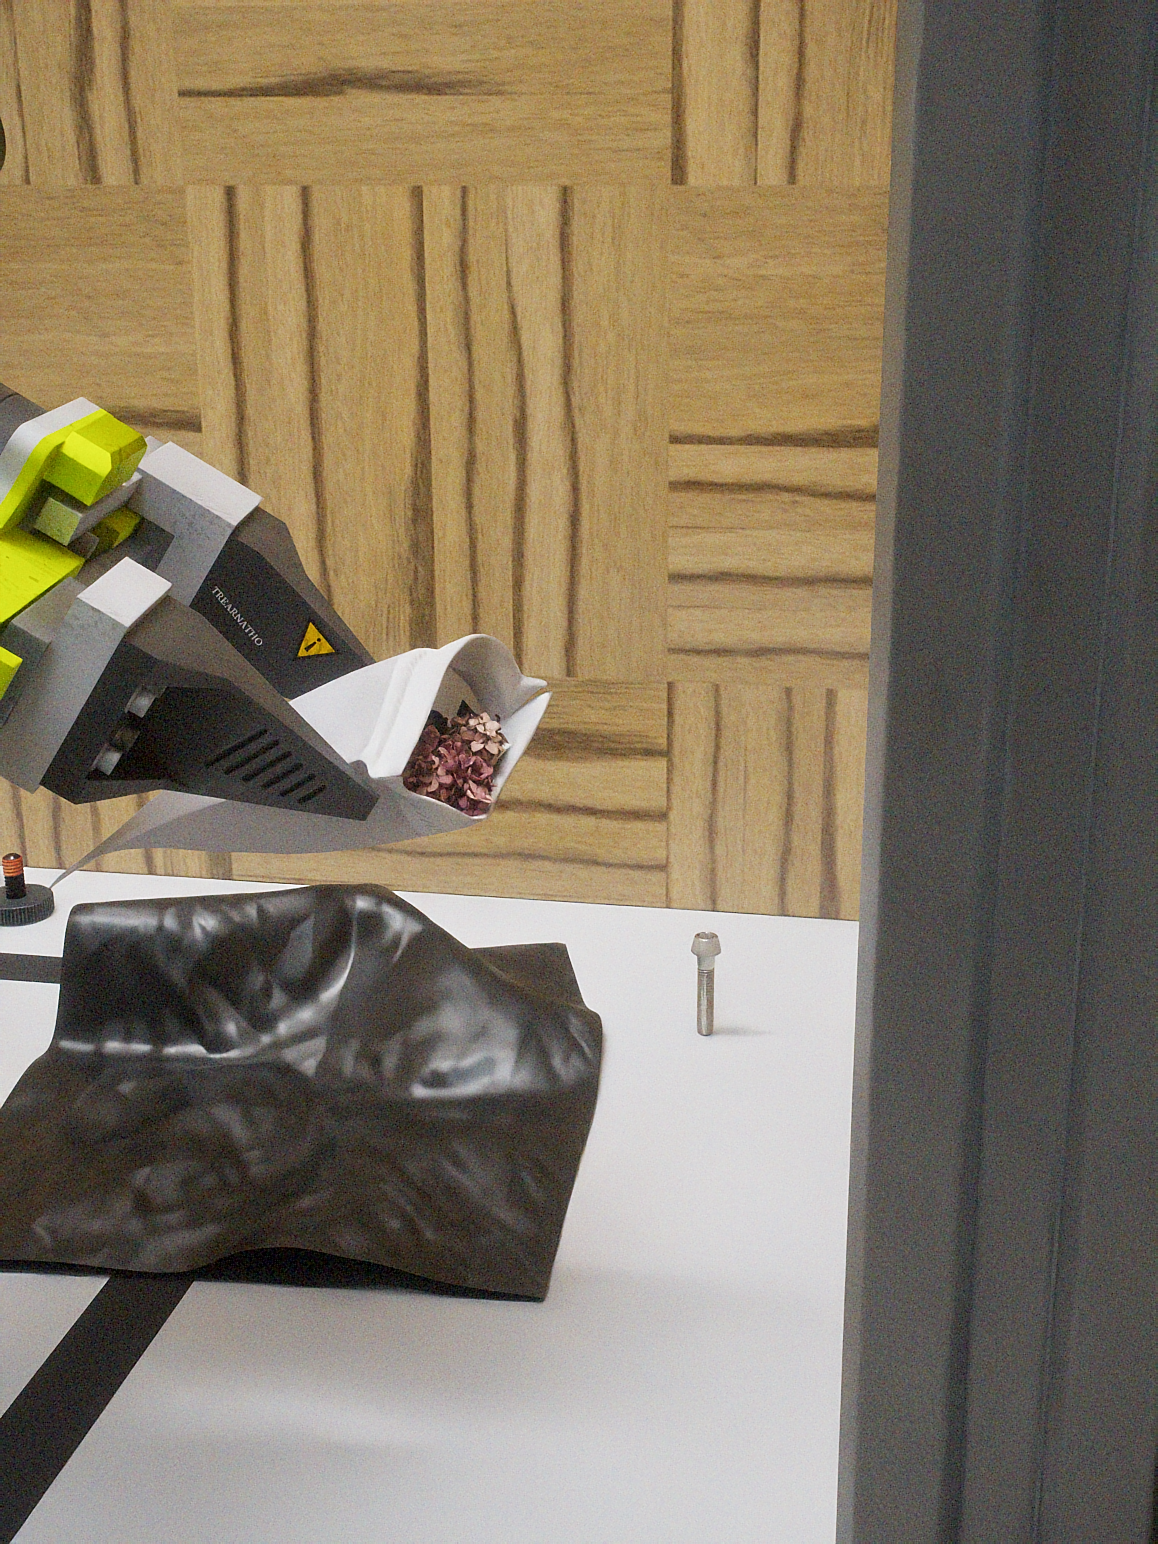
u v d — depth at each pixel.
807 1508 0.430
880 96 0.657
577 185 0.685
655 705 0.739
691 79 0.667
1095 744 0.106
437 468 0.726
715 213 0.679
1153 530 0.100
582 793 0.756
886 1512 0.122
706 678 0.732
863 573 0.708
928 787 0.107
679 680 0.734
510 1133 0.573
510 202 0.691
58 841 0.806
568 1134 0.581
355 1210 0.529
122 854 0.802
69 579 0.402
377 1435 0.454
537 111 0.679
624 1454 0.447
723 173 0.674
